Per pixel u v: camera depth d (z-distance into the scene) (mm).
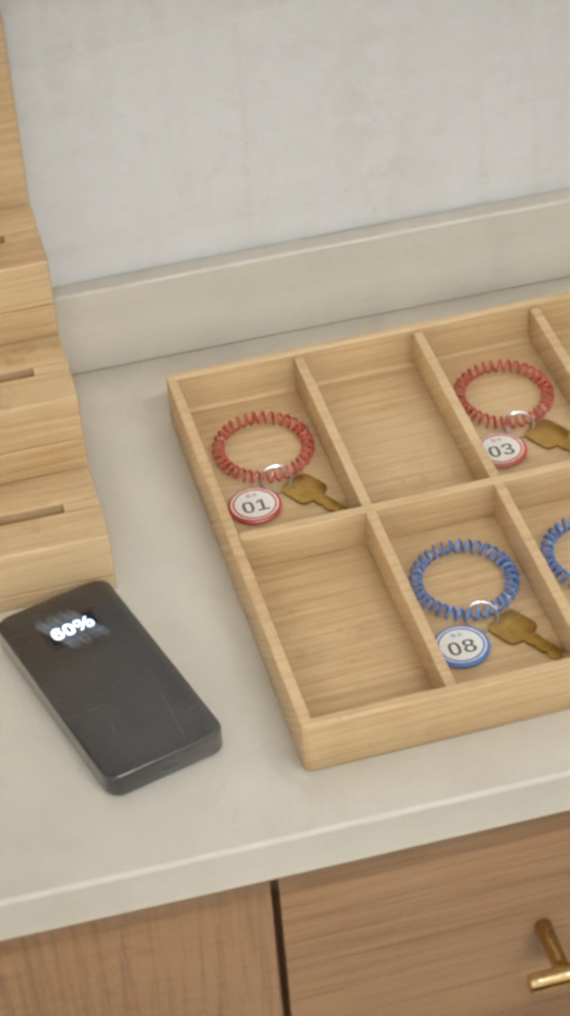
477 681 1192
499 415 1393
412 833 1185
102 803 1190
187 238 1435
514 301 1491
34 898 1148
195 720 1208
